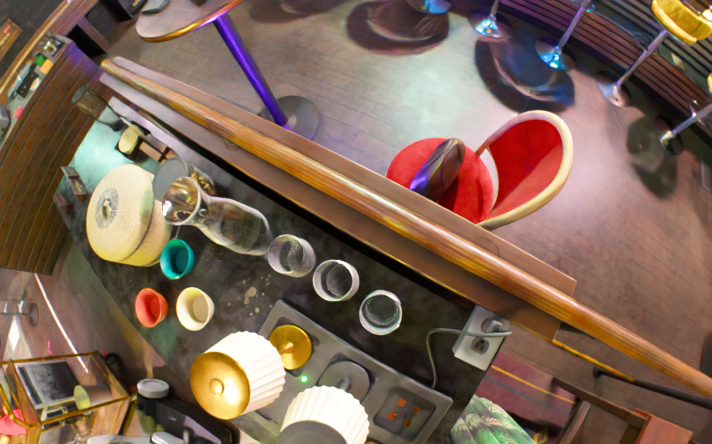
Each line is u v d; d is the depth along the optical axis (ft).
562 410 3.554
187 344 1.751
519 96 5.403
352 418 0.901
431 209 1.681
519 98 5.389
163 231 1.836
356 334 1.695
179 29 2.119
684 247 3.993
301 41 6.410
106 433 3.431
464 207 3.286
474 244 1.516
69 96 4.321
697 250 3.901
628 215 4.417
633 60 4.724
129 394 3.735
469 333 1.317
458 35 6.045
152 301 1.850
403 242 1.641
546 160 2.066
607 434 3.201
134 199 1.608
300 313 1.733
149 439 3.046
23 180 3.877
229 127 1.848
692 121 3.880
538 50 5.705
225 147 1.955
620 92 5.115
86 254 2.059
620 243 4.291
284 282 1.831
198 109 1.940
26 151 3.749
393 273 1.786
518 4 5.670
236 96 6.083
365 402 1.498
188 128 2.059
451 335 1.636
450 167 2.933
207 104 2.109
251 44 6.606
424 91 5.610
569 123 5.122
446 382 1.550
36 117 3.713
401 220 1.549
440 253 1.521
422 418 1.455
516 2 5.677
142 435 3.436
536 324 1.418
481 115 5.336
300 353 1.600
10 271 5.582
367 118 5.530
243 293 1.832
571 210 4.606
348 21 6.484
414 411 1.474
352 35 6.300
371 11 6.541
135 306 1.866
